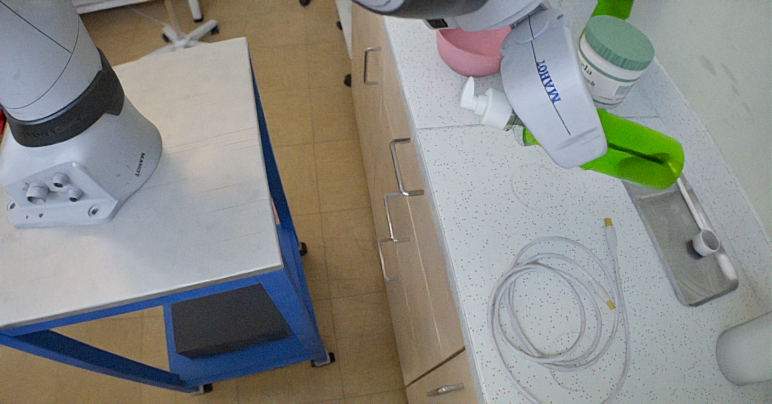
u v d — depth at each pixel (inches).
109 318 42.77
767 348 12.88
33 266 14.20
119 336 41.87
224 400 40.03
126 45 68.14
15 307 13.16
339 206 54.17
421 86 22.93
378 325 46.44
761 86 16.69
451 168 20.09
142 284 14.57
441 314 21.81
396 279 35.21
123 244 15.32
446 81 23.36
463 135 21.29
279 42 70.67
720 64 19.06
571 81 8.92
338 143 59.60
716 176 19.99
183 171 17.47
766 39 15.83
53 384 37.46
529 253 18.03
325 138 59.87
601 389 14.97
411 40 25.11
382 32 29.79
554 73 9.13
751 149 17.91
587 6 29.30
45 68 10.62
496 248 18.03
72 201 14.75
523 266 17.17
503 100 13.19
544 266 17.29
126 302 14.46
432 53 24.61
